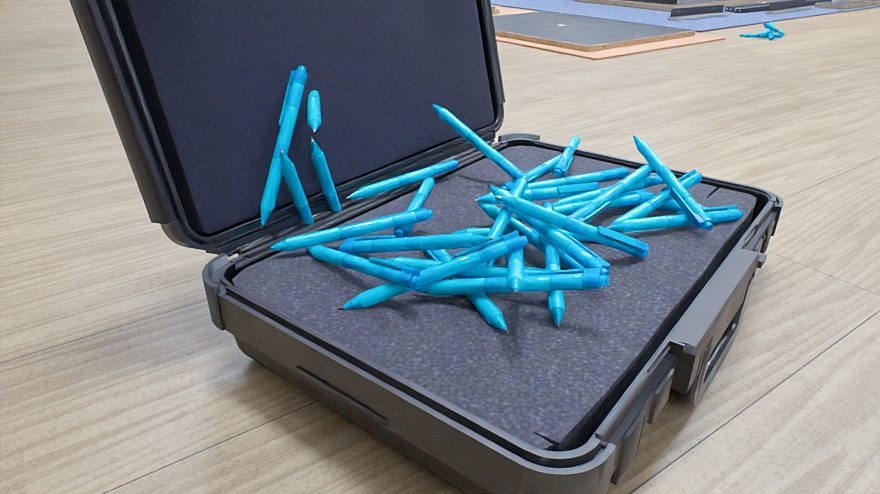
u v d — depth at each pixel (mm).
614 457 316
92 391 452
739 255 474
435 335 390
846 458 394
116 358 488
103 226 709
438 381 349
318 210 543
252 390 453
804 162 909
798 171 874
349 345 380
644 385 345
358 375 352
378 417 353
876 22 2374
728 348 481
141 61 427
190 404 440
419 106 640
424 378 352
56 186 822
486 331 394
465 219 548
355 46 566
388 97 603
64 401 443
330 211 550
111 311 549
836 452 399
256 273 460
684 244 505
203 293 576
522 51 1780
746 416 429
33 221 722
